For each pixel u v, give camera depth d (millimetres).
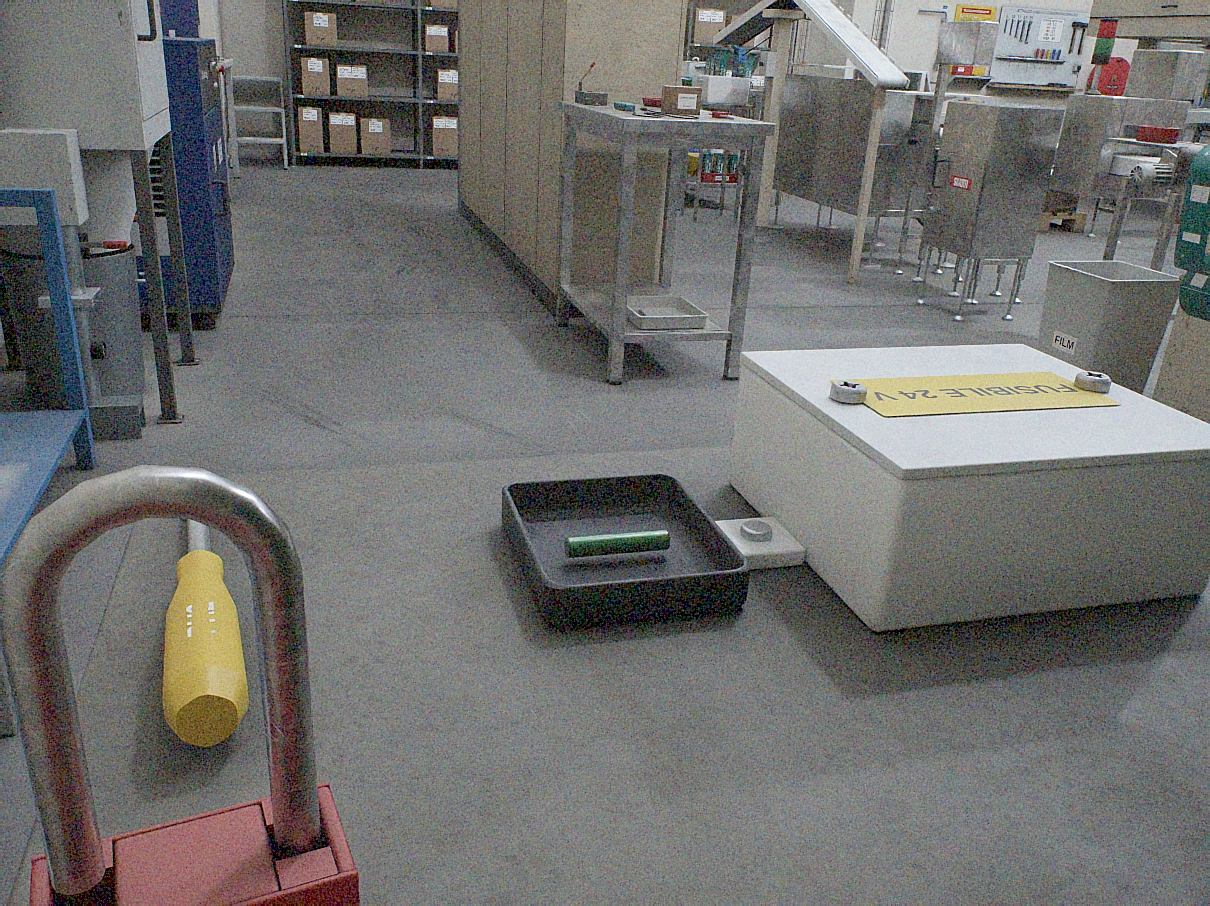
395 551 302
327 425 2991
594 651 257
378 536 310
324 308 4265
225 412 3047
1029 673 259
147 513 106
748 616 278
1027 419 294
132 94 2598
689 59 9816
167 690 207
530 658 253
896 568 264
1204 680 260
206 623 226
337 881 127
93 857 119
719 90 6694
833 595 291
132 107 2609
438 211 6852
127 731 219
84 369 2718
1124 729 239
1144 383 3393
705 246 6147
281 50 8814
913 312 4789
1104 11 8574
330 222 6224
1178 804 215
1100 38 4108
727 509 343
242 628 259
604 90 4015
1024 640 274
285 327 3959
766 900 184
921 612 273
